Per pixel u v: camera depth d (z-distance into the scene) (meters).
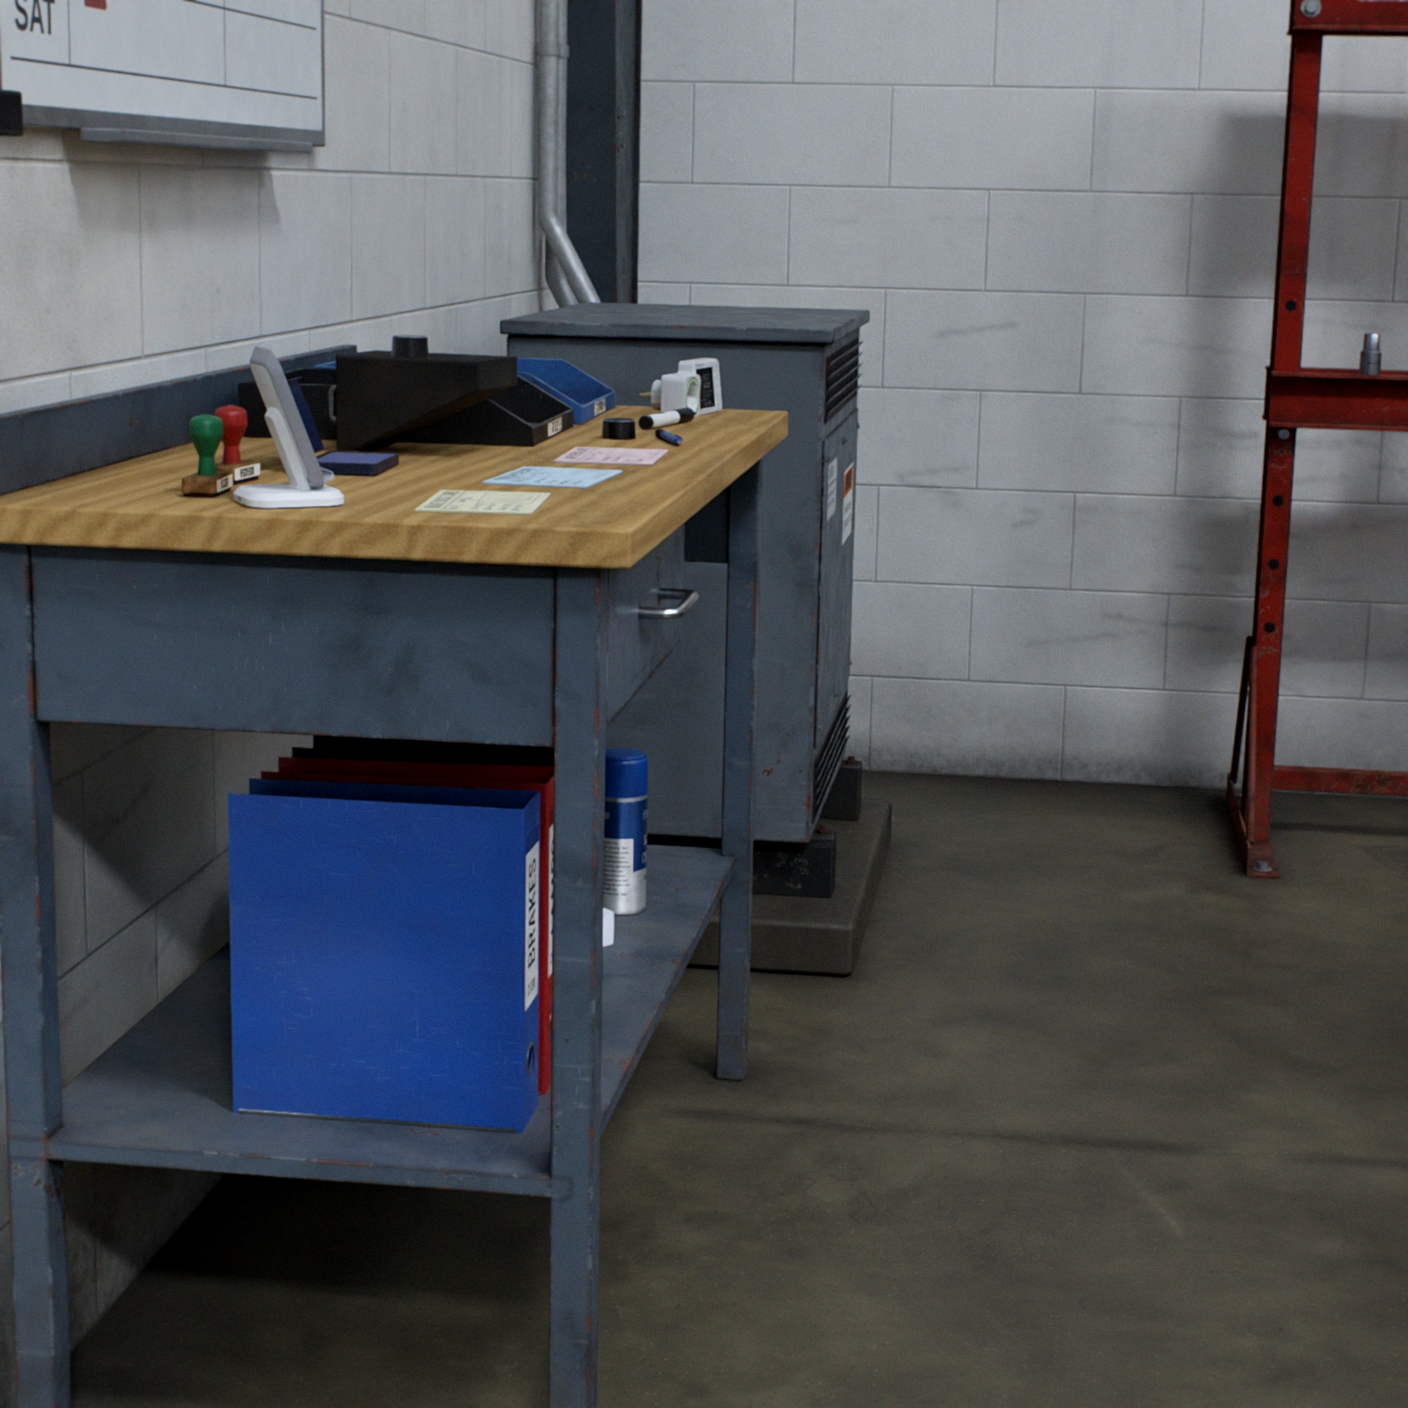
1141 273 5.108
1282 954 4.131
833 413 4.045
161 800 2.833
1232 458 5.154
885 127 5.122
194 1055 2.603
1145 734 5.290
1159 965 4.057
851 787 4.567
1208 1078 3.539
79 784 2.589
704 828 4.028
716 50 5.139
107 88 2.525
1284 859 4.729
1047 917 4.314
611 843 3.120
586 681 2.206
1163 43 5.016
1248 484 5.160
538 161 4.601
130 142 2.532
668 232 5.225
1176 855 4.741
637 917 3.130
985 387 5.196
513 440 2.821
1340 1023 3.789
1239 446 5.148
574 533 2.162
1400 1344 2.726
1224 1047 3.671
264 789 2.443
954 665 5.318
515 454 2.739
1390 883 4.578
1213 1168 3.210
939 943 4.151
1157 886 4.524
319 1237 2.942
